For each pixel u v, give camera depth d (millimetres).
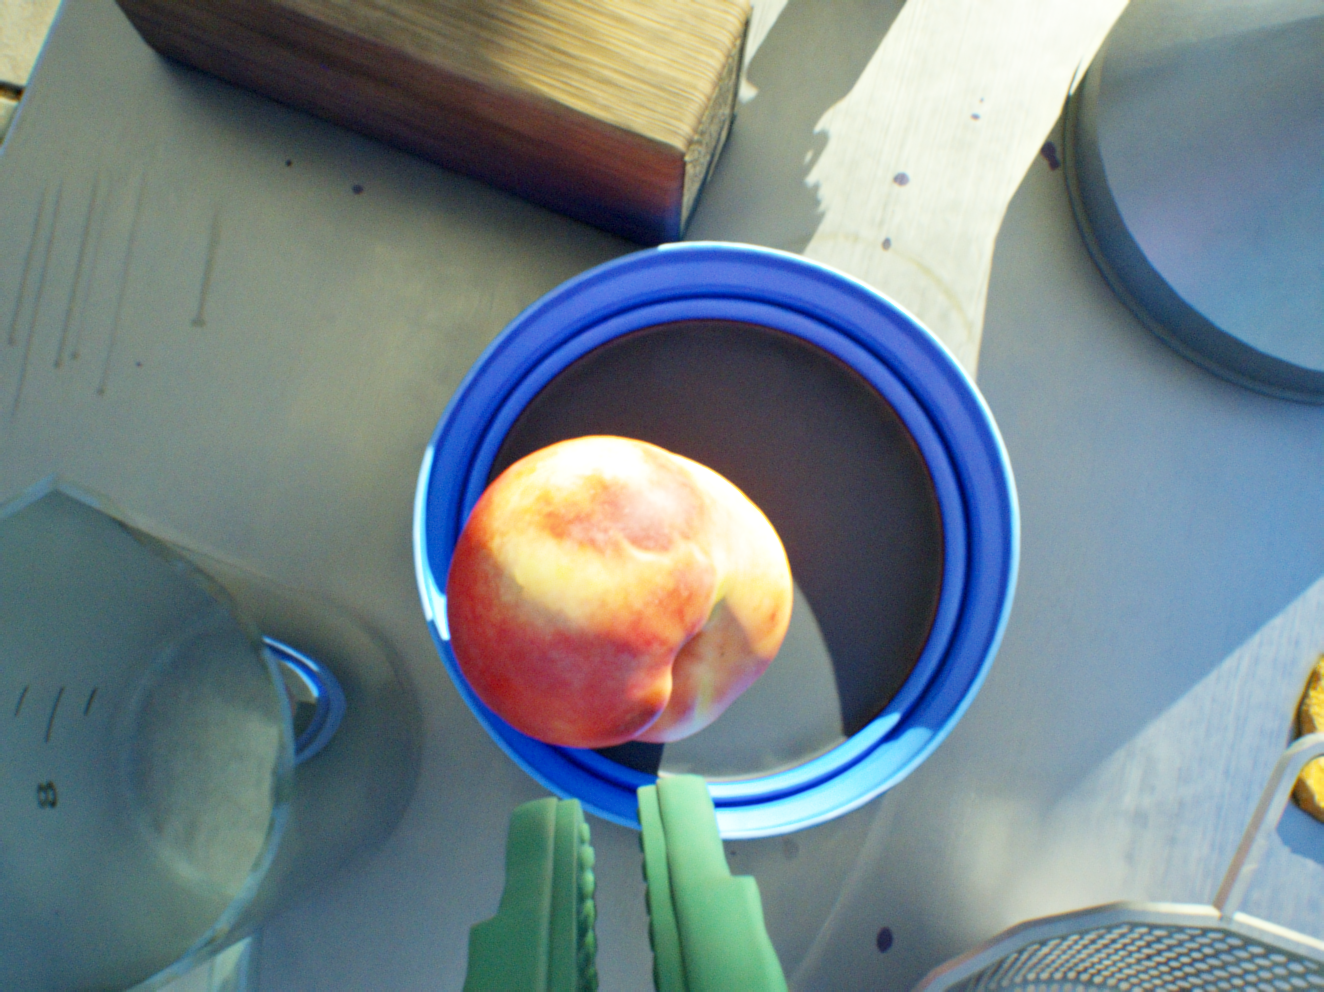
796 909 343
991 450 339
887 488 363
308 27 322
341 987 338
